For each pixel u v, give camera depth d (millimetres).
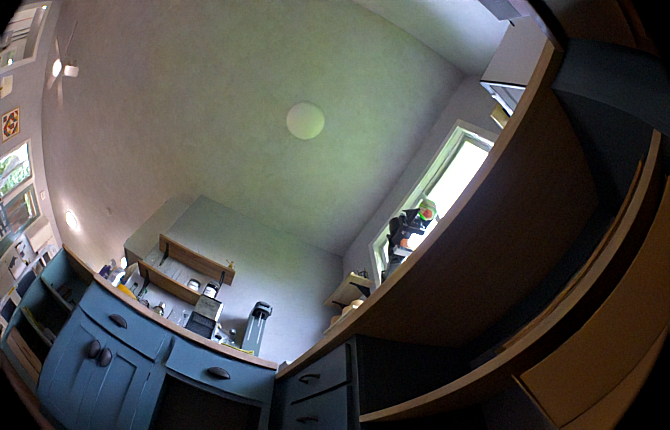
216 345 799
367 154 1979
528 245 448
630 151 119
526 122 303
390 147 1941
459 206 406
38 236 1853
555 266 497
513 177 359
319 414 478
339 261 2460
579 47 164
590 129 222
